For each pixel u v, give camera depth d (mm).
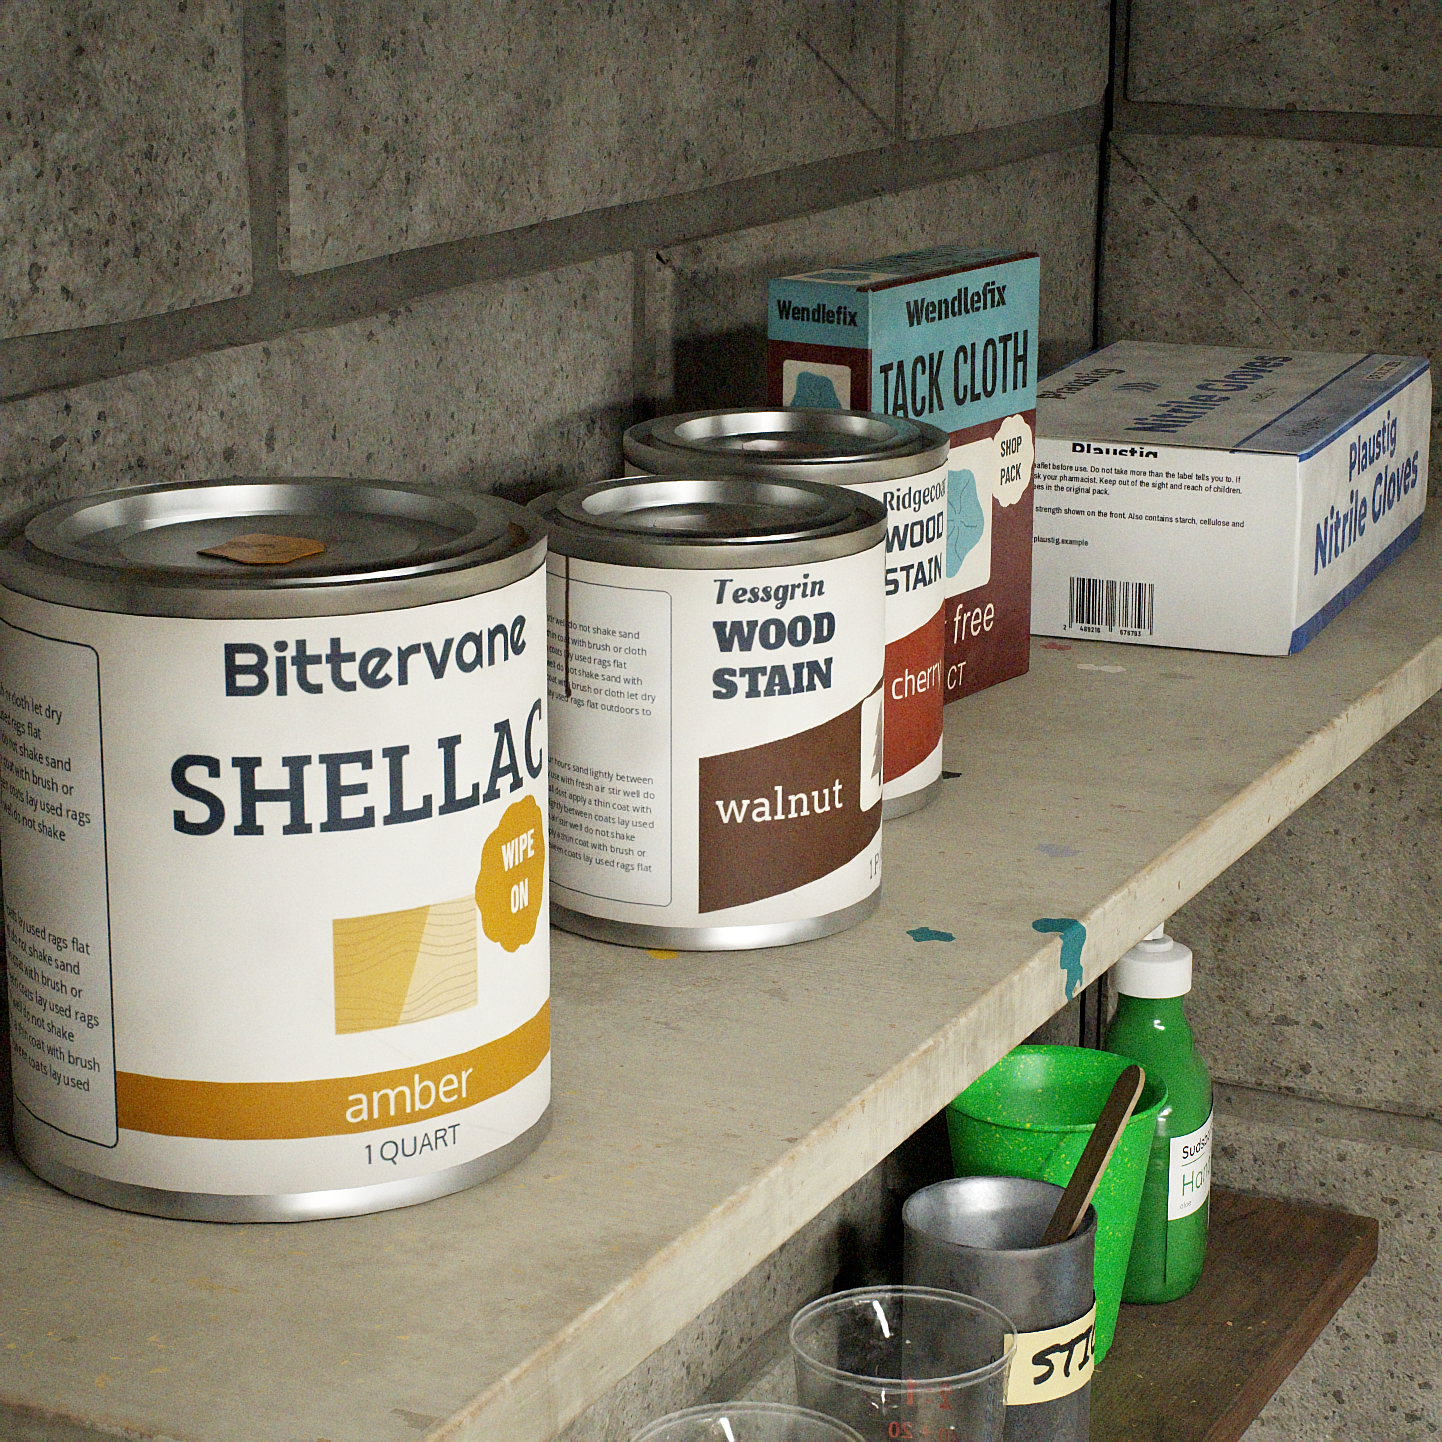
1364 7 1372
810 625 826
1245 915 1478
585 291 1041
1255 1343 1343
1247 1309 1373
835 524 838
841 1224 1304
